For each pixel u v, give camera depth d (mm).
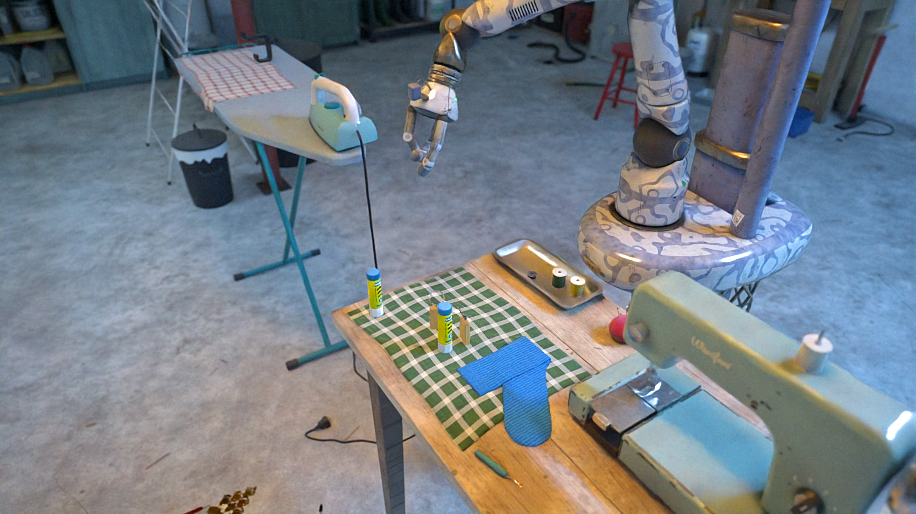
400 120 4071
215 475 1792
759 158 1162
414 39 5735
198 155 2895
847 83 4108
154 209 3086
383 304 1246
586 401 954
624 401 949
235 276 2568
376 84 4673
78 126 3984
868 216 3030
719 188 1363
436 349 1137
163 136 3849
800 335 2300
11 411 1993
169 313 2407
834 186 3294
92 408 2003
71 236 2875
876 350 2233
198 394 2054
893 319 2377
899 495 620
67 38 4291
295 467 1815
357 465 1821
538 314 1222
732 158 1305
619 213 1319
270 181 2165
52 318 2381
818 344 696
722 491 819
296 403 2021
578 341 1156
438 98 1103
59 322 2361
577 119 4086
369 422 1955
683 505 827
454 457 939
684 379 989
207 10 4999
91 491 1748
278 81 1996
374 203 3138
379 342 1152
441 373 1085
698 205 1370
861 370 2148
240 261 2704
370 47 5512
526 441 959
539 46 5502
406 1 5873
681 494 824
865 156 3607
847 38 3724
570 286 1260
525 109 4238
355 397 2043
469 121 4057
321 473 1798
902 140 3801
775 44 1173
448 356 1121
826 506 706
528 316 1217
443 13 5911
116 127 3970
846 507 684
